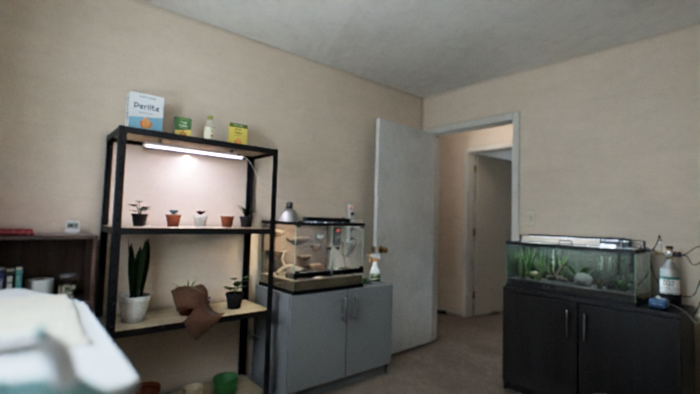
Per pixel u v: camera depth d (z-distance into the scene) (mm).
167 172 2421
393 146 3449
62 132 2085
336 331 2647
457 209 4997
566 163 2941
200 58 2570
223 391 2352
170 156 2435
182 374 2451
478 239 4933
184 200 2483
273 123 2910
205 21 2581
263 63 2867
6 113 1941
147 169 2348
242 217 2503
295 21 2544
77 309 1130
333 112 3281
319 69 3196
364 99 3514
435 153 3920
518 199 3195
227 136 2677
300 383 2453
